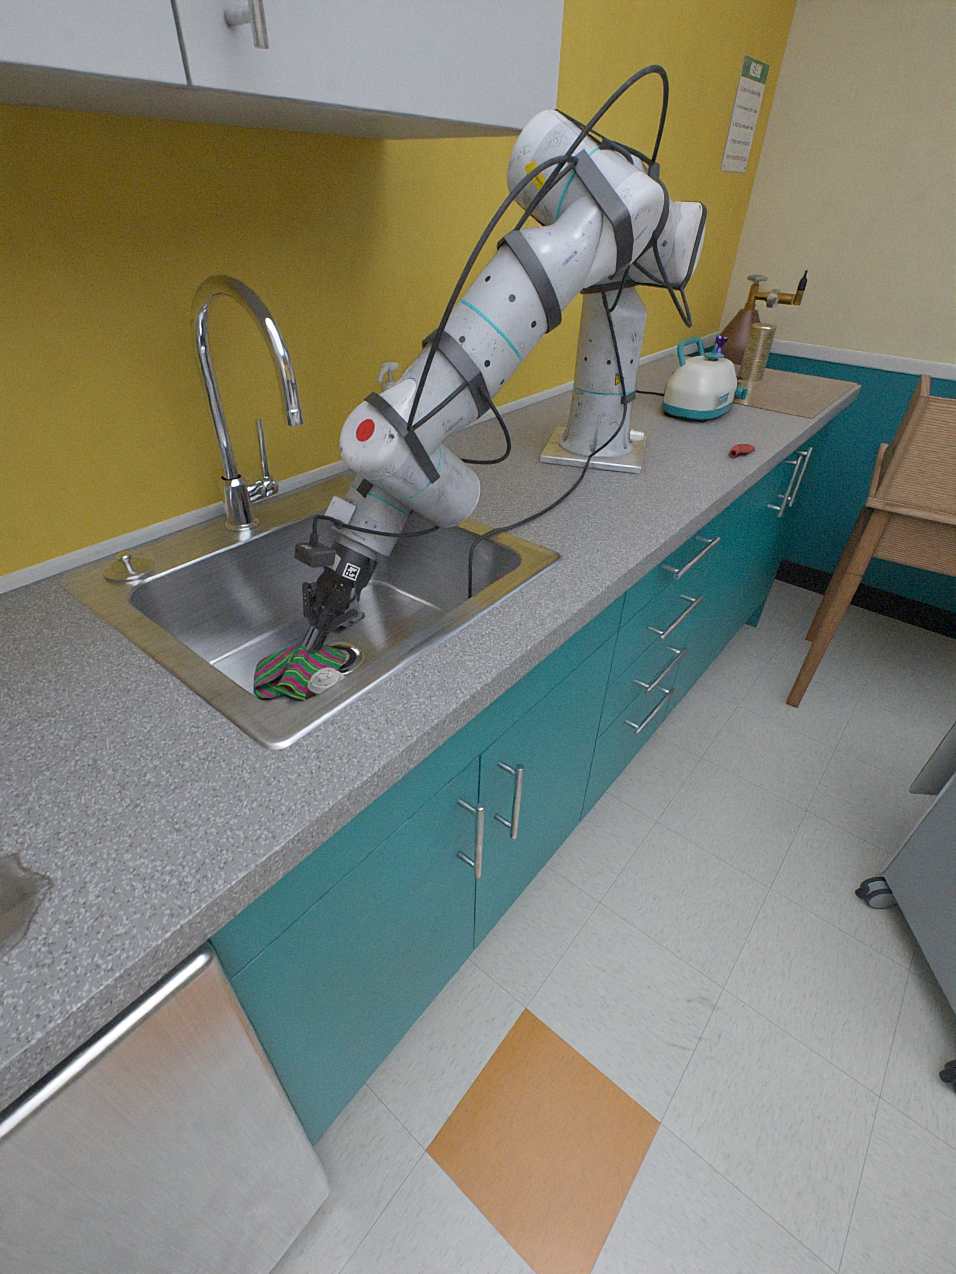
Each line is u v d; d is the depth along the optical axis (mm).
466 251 1217
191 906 468
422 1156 1061
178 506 965
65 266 735
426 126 753
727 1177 1046
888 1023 1247
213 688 667
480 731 819
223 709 639
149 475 911
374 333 1124
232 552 935
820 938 1387
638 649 1245
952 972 1192
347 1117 1103
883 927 1411
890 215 1918
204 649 955
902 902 1348
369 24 579
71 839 514
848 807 1687
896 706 2027
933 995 1292
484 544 975
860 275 2031
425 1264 954
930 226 1872
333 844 648
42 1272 494
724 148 1849
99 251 755
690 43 1512
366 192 999
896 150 1843
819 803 1696
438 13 628
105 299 779
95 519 876
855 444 2263
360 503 887
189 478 960
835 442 2301
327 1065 868
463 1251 967
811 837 1605
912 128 1801
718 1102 1132
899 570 2363
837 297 2097
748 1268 958
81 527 866
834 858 1556
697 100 1635
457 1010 1250
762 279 2032
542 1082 1152
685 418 1514
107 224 750
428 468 774
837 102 1877
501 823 982
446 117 684
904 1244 983
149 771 575
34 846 508
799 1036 1224
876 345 2089
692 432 1426
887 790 1738
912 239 1911
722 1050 1201
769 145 2026
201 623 935
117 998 436
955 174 1789
